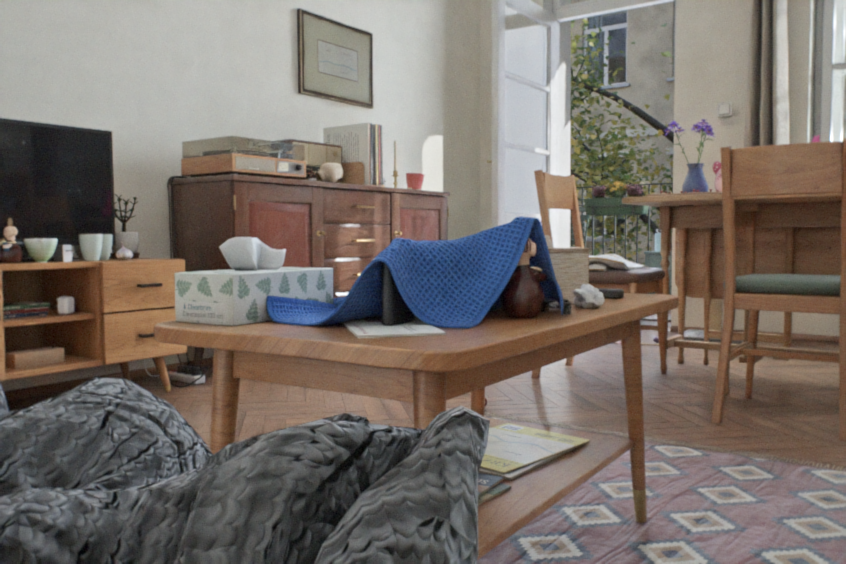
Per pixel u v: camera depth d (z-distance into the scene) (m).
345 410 2.660
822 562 1.361
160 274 2.836
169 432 0.260
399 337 0.912
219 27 3.543
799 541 1.456
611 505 1.656
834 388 2.938
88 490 0.223
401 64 4.687
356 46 4.309
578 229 3.405
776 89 4.115
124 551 0.196
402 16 4.680
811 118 4.306
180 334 1.022
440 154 5.065
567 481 1.277
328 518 0.166
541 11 4.957
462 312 1.046
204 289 1.060
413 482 0.156
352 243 3.693
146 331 2.794
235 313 1.039
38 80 2.861
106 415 0.246
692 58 4.574
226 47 3.580
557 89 5.273
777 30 4.101
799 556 1.387
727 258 2.411
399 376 0.922
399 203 3.992
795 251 3.256
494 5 4.471
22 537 0.180
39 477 0.221
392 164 4.644
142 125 3.228
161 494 0.209
